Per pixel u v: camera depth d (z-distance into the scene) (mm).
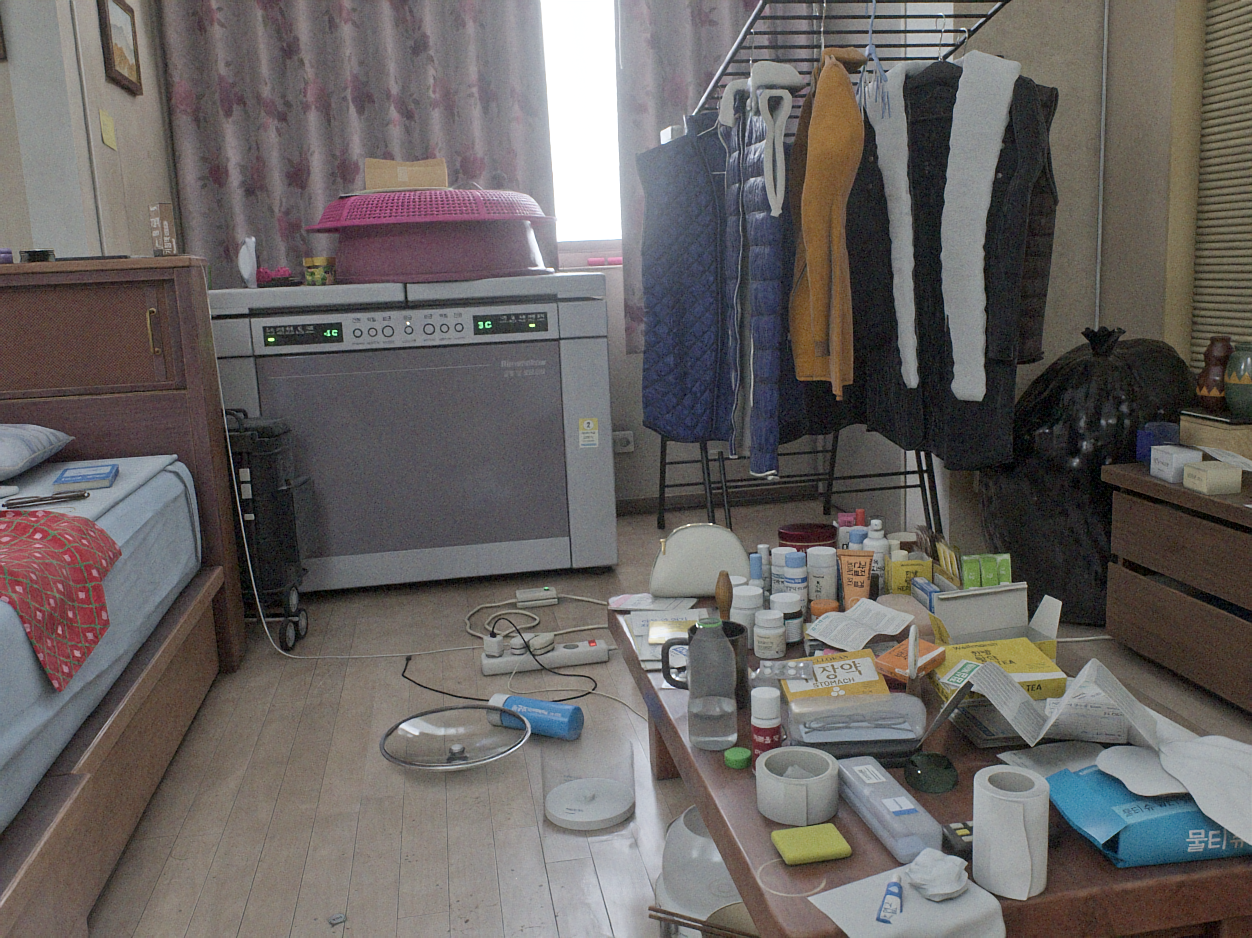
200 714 2368
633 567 3357
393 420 3080
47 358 2445
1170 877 1041
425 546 3156
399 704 2374
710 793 1244
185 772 2091
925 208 2636
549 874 1685
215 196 3602
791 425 3110
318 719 2313
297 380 3016
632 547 3593
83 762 1531
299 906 1629
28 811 1388
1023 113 2368
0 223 2574
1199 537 2168
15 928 1289
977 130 2429
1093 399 2535
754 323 2467
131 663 1913
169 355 2490
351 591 3236
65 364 2454
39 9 2514
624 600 1941
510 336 3084
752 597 1679
